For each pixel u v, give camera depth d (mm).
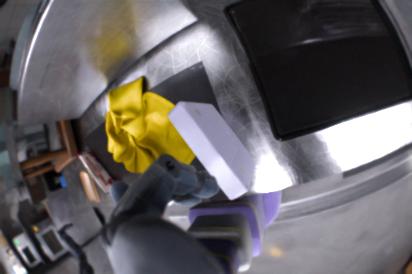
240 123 219
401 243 550
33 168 893
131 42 183
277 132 195
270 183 222
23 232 798
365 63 126
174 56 228
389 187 659
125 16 126
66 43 108
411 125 105
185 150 254
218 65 210
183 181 88
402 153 567
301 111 181
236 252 537
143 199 62
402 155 572
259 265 1211
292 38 161
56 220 1221
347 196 842
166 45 228
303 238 1011
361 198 783
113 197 94
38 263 827
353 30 118
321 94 166
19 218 822
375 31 97
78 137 386
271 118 187
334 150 179
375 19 87
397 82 104
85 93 250
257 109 206
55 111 232
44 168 402
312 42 152
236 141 203
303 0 134
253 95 204
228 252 486
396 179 619
